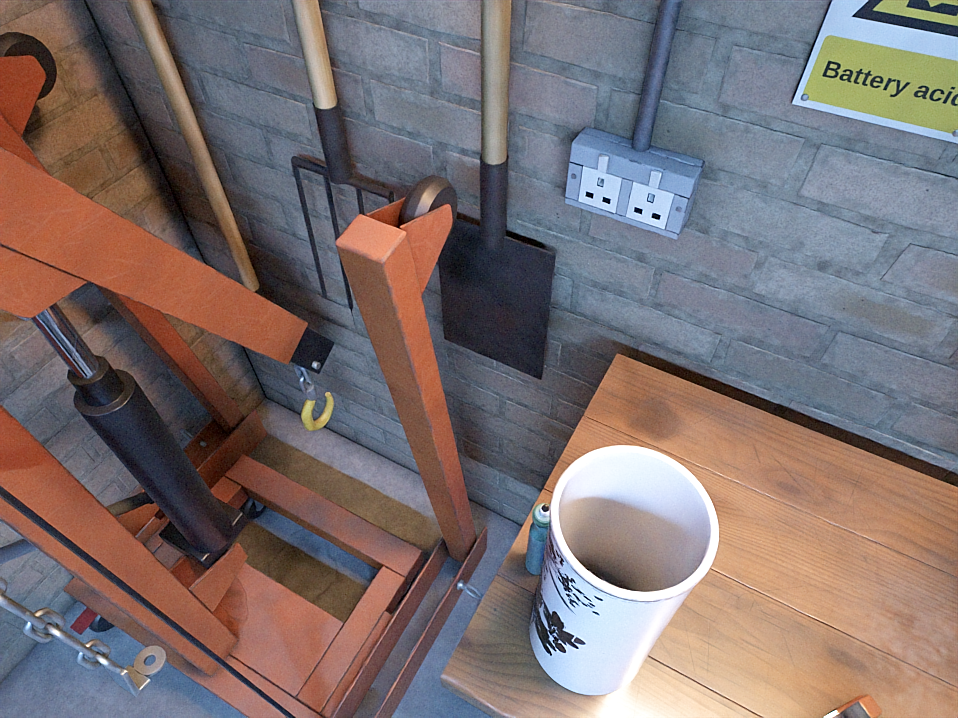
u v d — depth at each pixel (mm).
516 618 714
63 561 845
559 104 778
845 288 765
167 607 1082
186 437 1652
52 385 1286
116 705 1436
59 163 1134
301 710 1268
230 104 1073
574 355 1094
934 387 799
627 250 884
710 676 678
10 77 895
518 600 726
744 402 976
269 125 1062
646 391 900
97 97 1148
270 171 1148
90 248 713
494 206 859
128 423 851
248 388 1843
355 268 650
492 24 680
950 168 625
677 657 689
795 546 763
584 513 600
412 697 1442
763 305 836
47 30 1038
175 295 845
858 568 747
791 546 763
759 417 874
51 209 659
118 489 1549
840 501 799
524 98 795
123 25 1067
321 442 1843
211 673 1296
